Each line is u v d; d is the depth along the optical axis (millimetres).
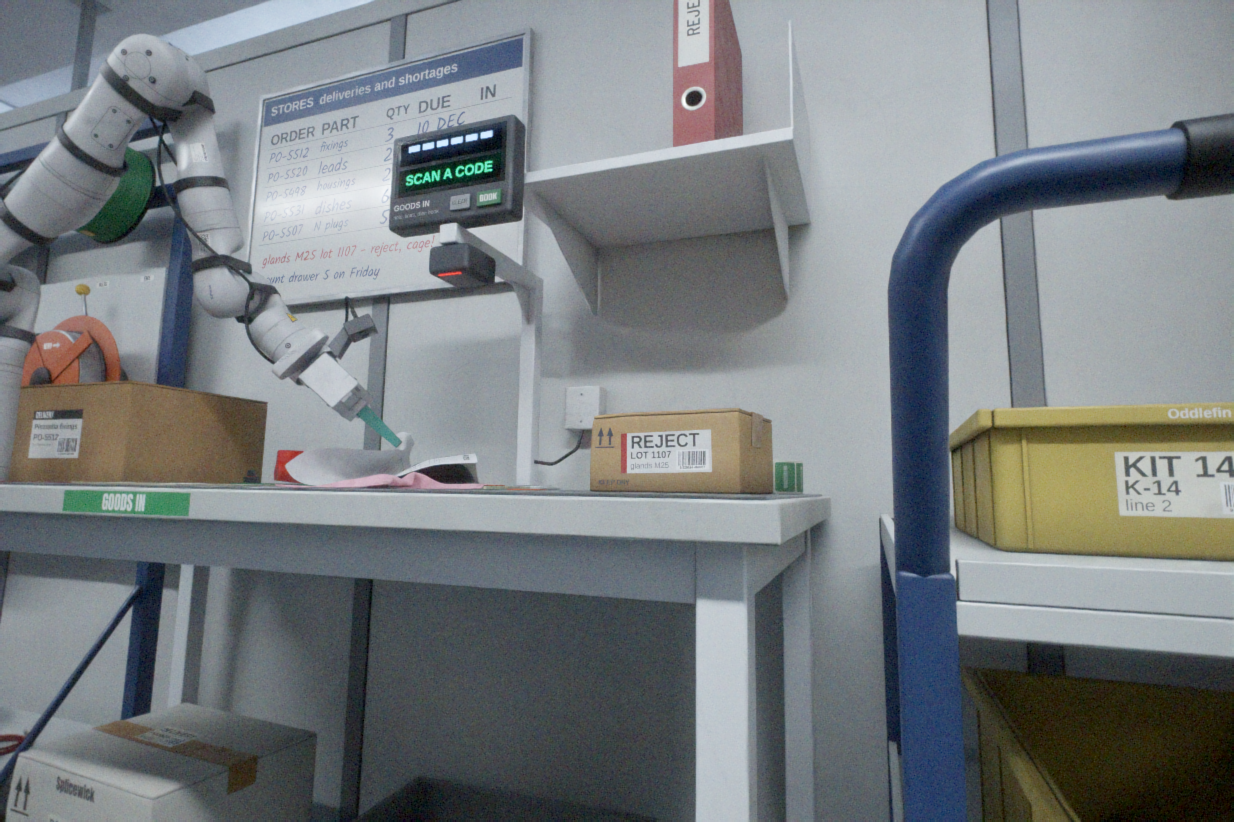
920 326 282
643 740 1150
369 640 1375
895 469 307
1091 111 1031
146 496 709
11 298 999
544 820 989
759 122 1220
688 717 1129
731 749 497
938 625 302
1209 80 982
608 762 1167
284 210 1592
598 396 1220
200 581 1461
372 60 1581
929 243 274
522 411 1216
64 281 1892
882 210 1123
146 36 909
